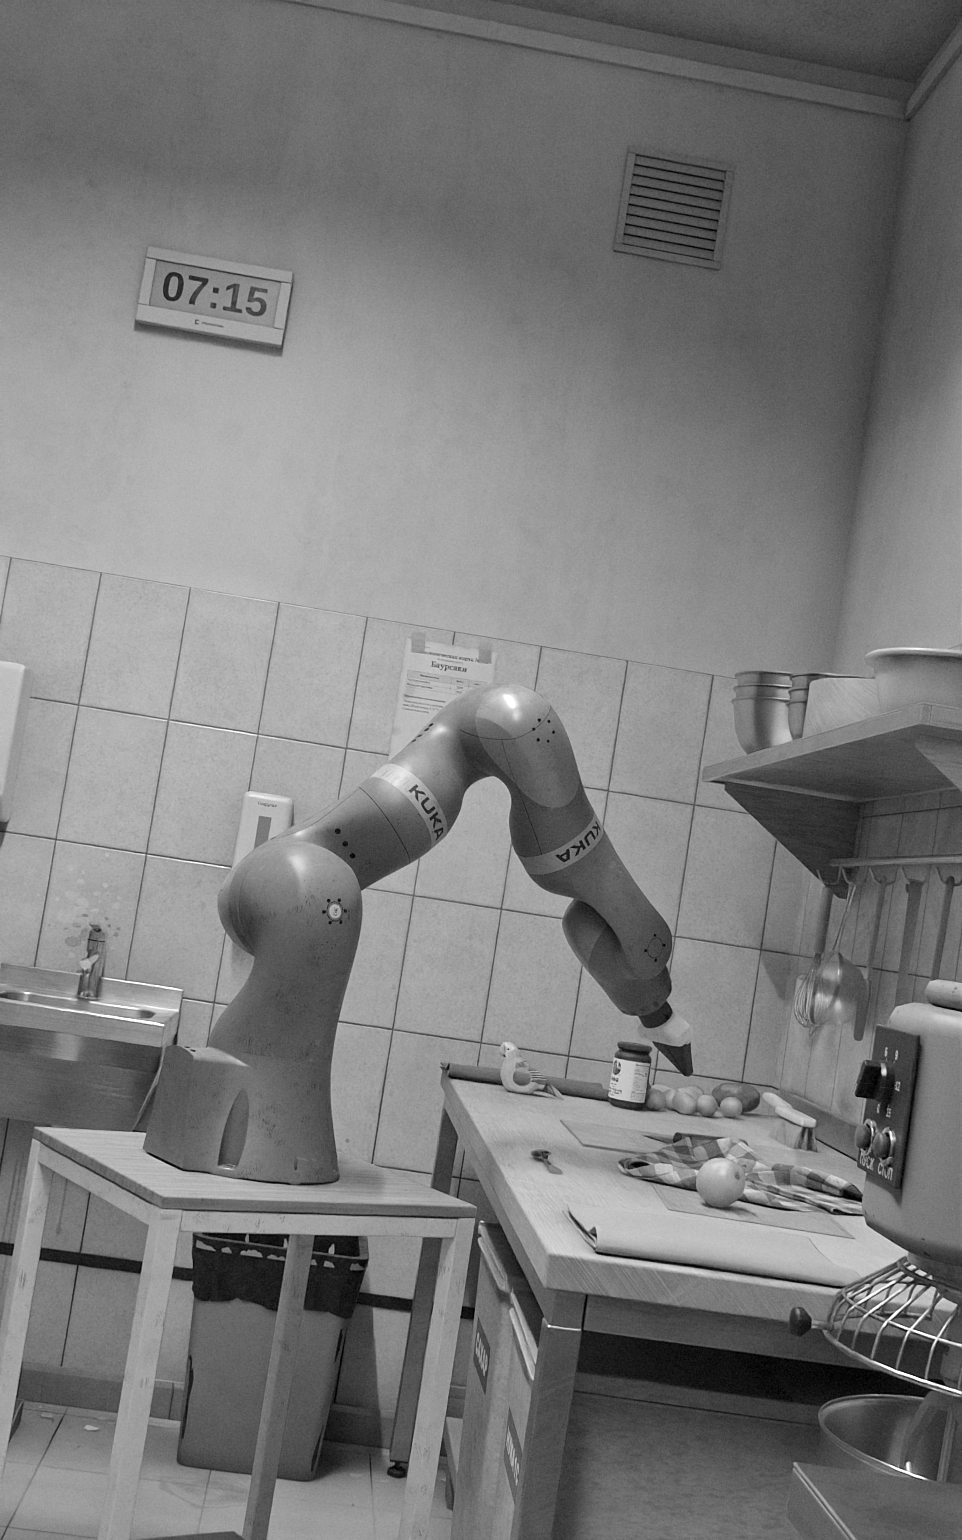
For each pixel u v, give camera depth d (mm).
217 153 4008
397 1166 3925
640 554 4041
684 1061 2836
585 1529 2029
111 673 3929
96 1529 3173
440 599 3998
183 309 3961
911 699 2599
